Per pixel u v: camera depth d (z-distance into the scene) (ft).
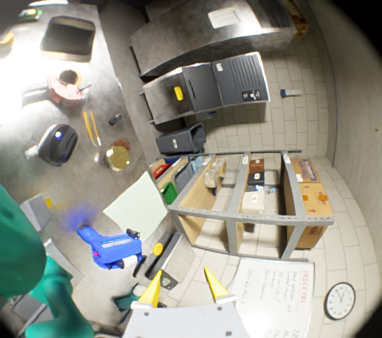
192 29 2.909
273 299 1.727
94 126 1.387
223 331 0.221
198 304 2.224
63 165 1.113
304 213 1.746
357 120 1.834
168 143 6.174
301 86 4.000
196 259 3.322
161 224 2.480
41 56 0.551
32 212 0.332
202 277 2.820
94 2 1.478
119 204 1.747
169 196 4.780
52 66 0.734
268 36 2.308
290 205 2.938
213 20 2.449
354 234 1.644
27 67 0.467
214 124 7.378
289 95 4.589
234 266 2.818
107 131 1.564
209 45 3.201
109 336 0.971
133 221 1.941
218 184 5.359
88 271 1.231
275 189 4.568
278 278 2.076
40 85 0.641
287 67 3.840
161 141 6.309
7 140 0.528
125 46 4.201
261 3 1.365
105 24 2.907
